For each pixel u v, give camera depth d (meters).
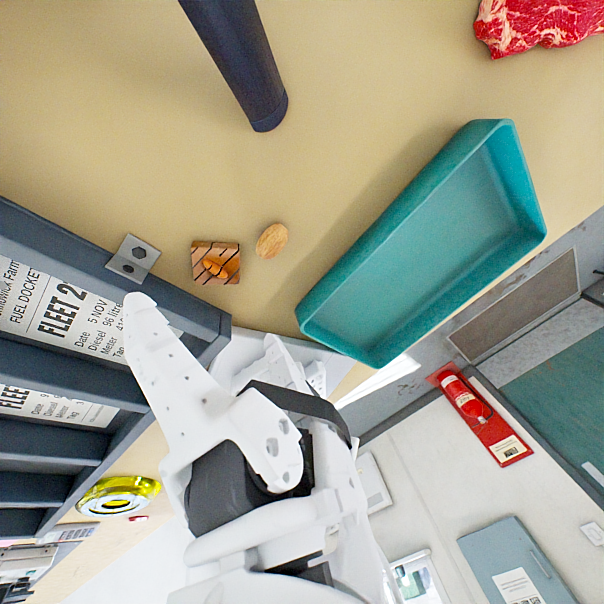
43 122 0.123
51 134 0.126
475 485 1.855
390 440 2.433
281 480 0.071
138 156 0.139
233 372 0.247
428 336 1.839
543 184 0.212
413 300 0.257
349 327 0.260
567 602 1.320
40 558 0.781
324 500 0.070
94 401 0.201
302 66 0.132
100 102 0.123
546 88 0.166
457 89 0.155
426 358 2.020
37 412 0.233
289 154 0.156
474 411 1.905
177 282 0.190
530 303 1.877
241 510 0.069
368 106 0.150
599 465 1.535
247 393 0.084
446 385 2.117
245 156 0.151
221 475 0.077
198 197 0.159
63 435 0.248
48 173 0.135
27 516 0.329
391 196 0.188
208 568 2.183
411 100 0.153
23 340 0.186
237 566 0.072
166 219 0.162
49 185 0.138
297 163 0.160
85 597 1.639
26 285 0.163
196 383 0.084
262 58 0.106
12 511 0.323
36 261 0.130
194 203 0.160
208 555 0.069
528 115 0.174
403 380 2.154
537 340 2.030
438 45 0.140
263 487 0.070
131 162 0.140
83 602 1.620
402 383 2.182
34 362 0.183
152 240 0.168
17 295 0.166
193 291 0.198
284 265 0.203
